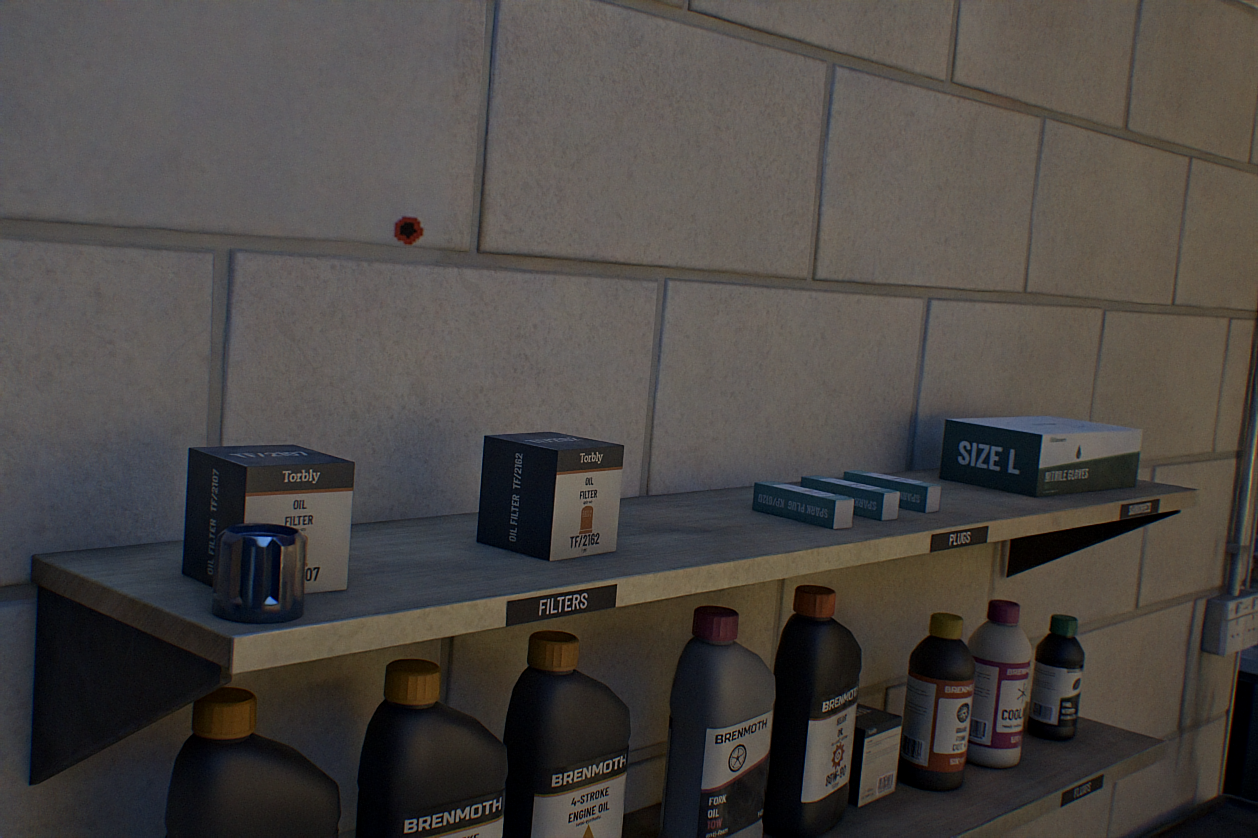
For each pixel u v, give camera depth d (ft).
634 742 4.591
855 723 4.827
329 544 2.942
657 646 4.612
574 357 4.174
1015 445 5.144
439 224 3.755
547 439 3.548
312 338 3.518
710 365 4.626
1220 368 7.675
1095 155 6.338
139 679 2.815
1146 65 6.571
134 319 3.177
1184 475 7.504
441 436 3.852
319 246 3.514
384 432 3.713
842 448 5.223
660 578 3.394
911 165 5.303
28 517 3.062
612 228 4.217
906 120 5.242
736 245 4.638
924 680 4.983
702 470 4.664
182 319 3.261
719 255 4.584
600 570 3.359
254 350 3.405
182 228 3.234
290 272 3.449
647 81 4.243
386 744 3.261
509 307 3.968
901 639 5.689
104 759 3.264
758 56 4.595
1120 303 6.729
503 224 3.910
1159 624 7.530
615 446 3.536
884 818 4.722
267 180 3.371
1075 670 5.649
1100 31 6.221
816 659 4.393
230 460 2.848
